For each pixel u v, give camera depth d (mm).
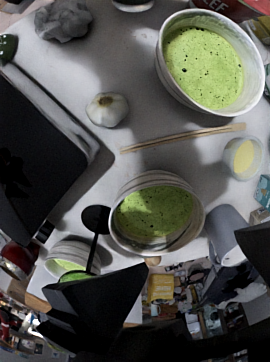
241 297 1633
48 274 622
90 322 51
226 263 200
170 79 96
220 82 118
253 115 169
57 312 53
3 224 172
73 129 140
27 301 551
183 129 186
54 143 119
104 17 102
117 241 179
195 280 1658
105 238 282
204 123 181
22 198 147
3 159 121
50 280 601
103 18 102
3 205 153
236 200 247
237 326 1597
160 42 79
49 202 150
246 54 84
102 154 201
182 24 81
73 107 167
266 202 203
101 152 199
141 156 204
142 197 186
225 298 1706
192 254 322
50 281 597
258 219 238
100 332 50
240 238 73
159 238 218
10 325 728
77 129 149
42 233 201
